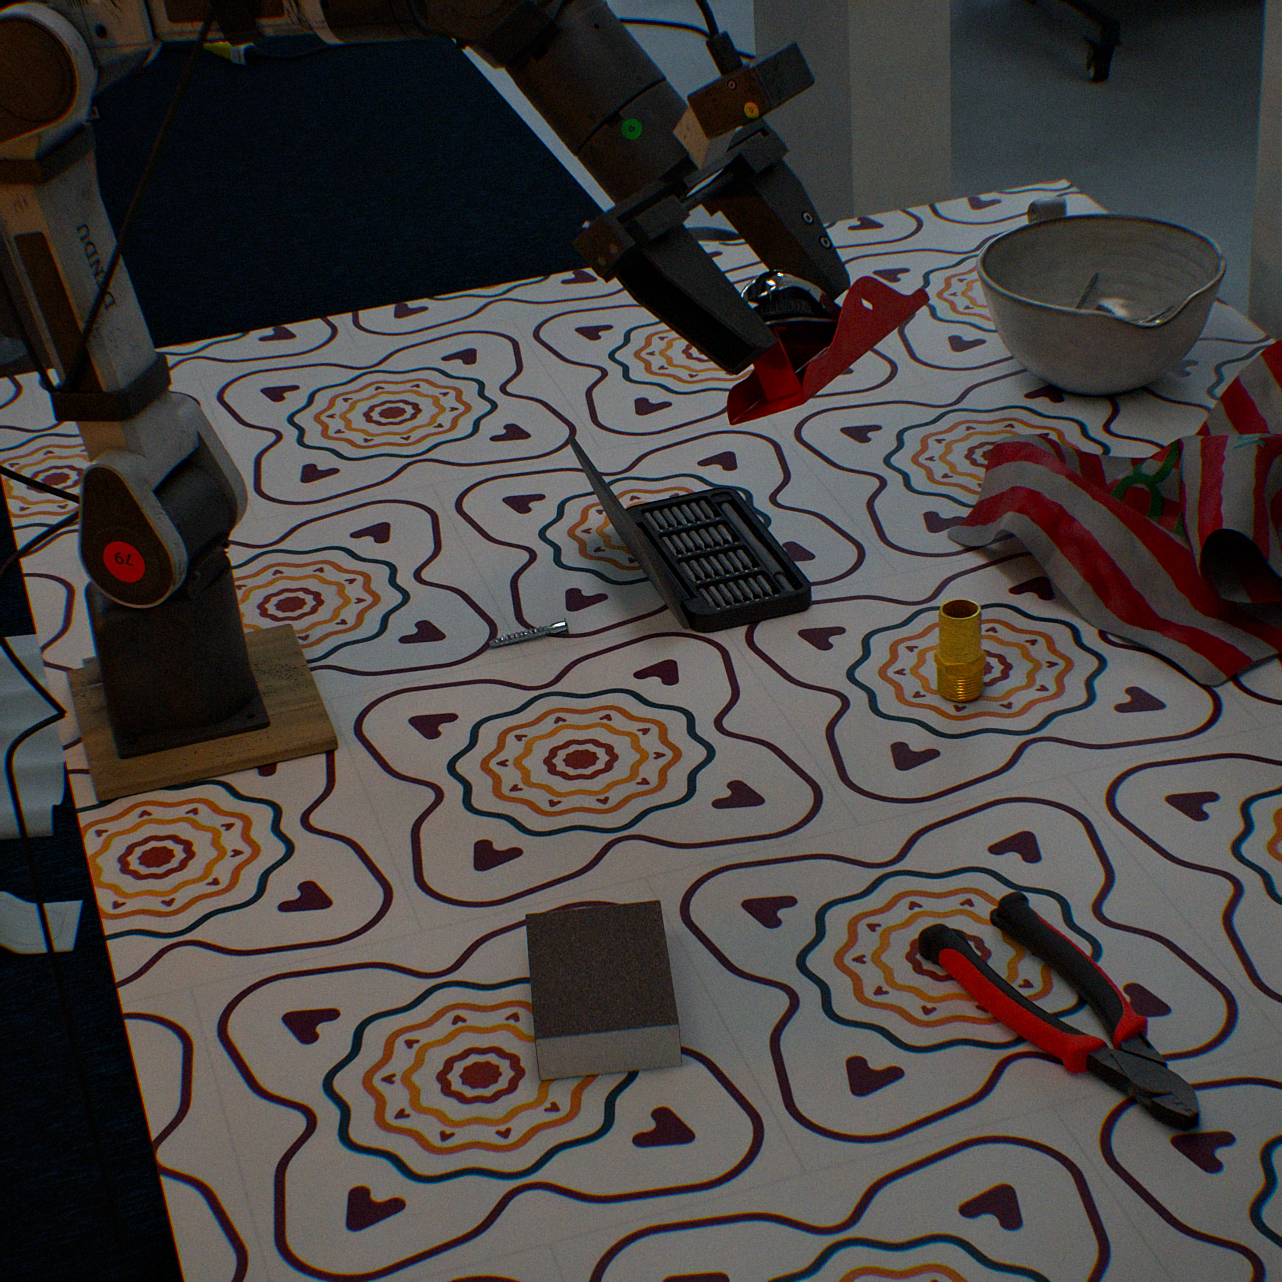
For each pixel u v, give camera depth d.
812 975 1.322
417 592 1.683
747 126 1.293
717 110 1.202
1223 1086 1.230
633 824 1.445
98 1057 2.645
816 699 1.542
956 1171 1.193
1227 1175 1.179
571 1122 1.240
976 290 2.026
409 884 1.412
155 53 1.393
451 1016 1.313
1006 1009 1.268
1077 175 4.490
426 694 1.576
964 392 1.876
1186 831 1.405
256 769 1.519
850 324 1.267
